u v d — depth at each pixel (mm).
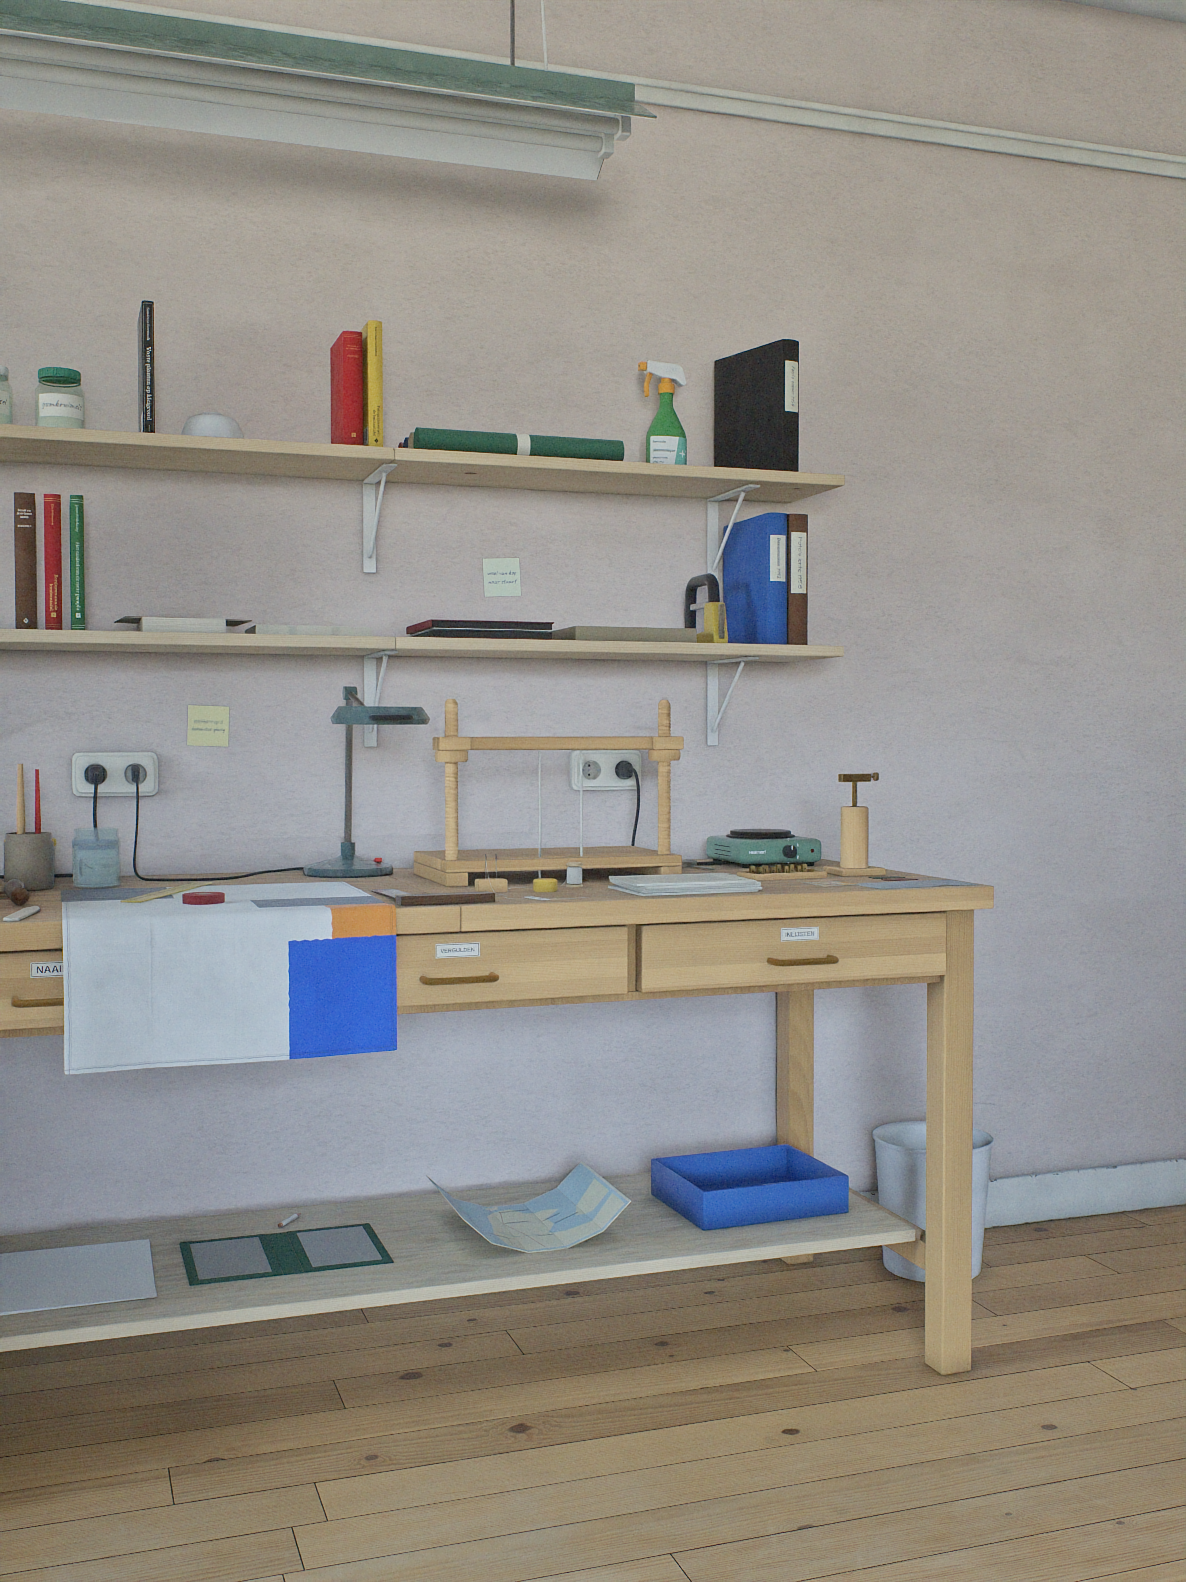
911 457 3401
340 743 3014
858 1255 3327
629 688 3205
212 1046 2239
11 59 2352
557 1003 2463
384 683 3039
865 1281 3168
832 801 3365
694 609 3152
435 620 2834
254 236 2931
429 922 2345
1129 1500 2258
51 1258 2615
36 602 2673
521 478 2983
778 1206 2819
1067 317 3520
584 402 3153
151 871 2907
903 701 3414
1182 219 3613
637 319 3185
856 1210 2886
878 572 3384
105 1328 2326
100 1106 2891
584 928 2450
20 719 2824
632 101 2582
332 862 2869
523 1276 2539
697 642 3117
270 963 2263
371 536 2973
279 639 2723
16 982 2178
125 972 2196
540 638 2904
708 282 3233
